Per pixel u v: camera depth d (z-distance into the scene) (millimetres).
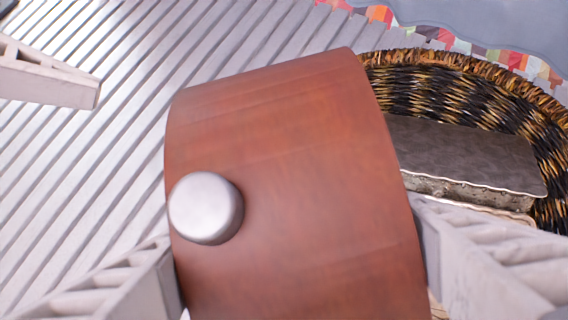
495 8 531
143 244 101
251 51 625
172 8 701
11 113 611
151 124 582
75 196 532
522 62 828
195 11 679
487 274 61
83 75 129
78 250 499
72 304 72
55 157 568
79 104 134
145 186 530
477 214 89
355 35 623
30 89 125
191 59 628
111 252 491
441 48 598
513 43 575
